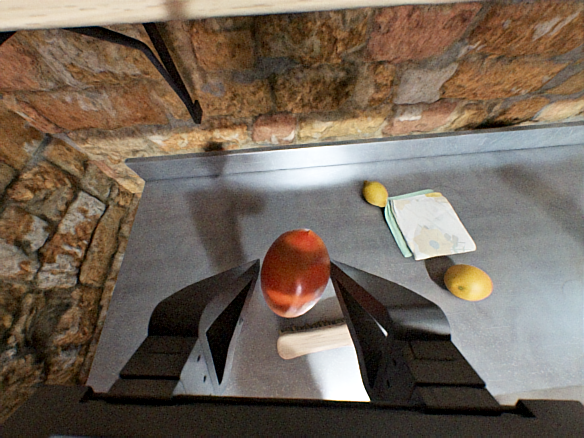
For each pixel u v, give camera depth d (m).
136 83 0.347
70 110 0.369
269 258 0.123
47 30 0.268
